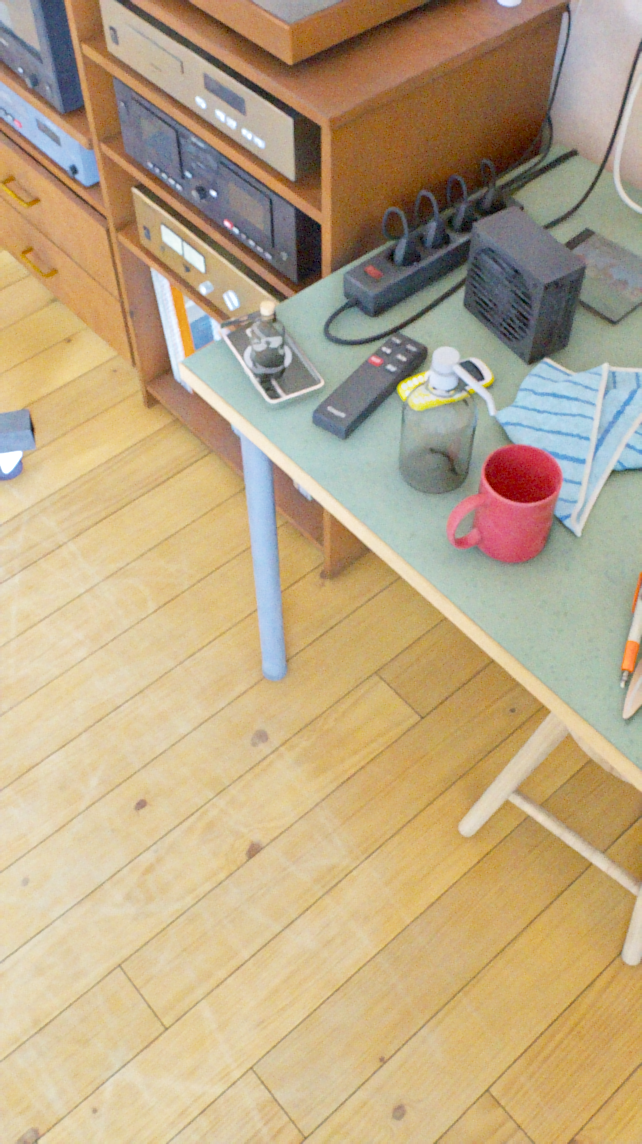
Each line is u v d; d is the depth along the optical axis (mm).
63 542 2088
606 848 1726
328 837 1740
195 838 1740
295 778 1800
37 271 2258
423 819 1757
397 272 1357
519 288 1274
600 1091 1519
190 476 2183
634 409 1252
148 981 1611
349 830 1746
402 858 1719
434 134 1411
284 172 1421
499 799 1623
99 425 2266
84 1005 1591
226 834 1744
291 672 1918
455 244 1389
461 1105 1510
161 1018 1580
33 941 1646
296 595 2013
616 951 1632
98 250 2030
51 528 2108
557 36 1455
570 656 1077
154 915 1668
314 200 1411
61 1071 1539
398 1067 1540
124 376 2349
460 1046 1555
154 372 2231
